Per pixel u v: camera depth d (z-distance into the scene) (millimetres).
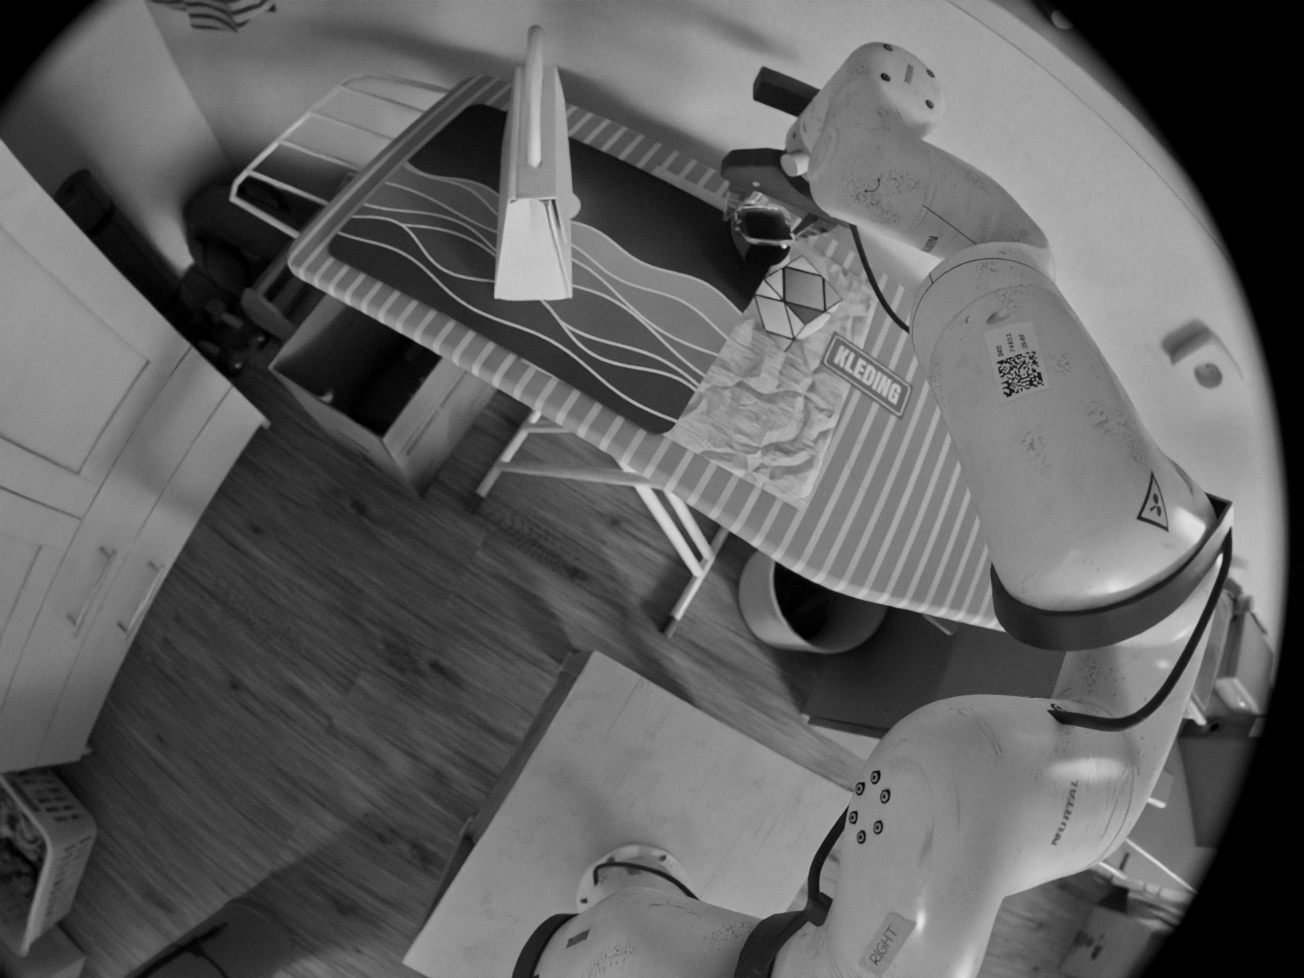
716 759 657
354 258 564
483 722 1325
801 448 551
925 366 246
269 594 1350
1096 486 149
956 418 218
